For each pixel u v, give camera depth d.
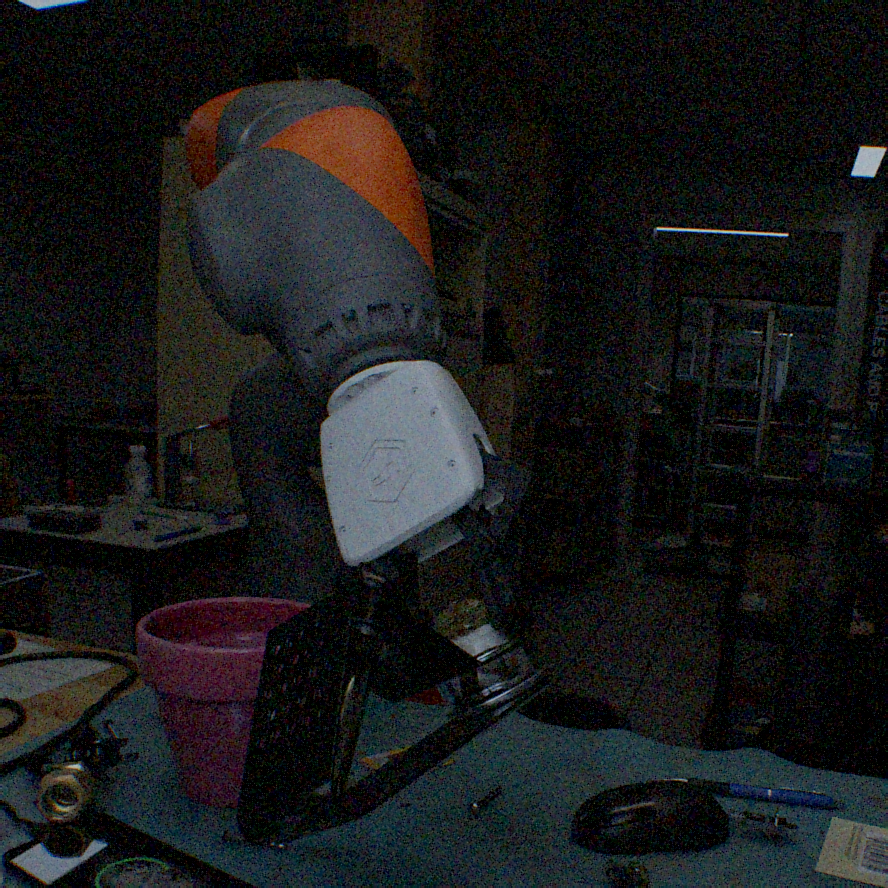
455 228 2.475
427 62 2.587
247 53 3.436
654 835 0.577
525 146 4.205
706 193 4.997
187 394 1.864
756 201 4.939
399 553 0.520
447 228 2.484
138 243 4.835
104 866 0.490
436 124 2.274
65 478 4.523
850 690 0.867
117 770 0.630
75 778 0.538
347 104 0.842
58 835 0.518
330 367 0.514
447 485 0.473
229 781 0.583
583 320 5.303
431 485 0.477
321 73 1.865
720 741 2.668
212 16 3.030
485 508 0.506
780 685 0.856
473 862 0.554
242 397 1.158
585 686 3.232
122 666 0.852
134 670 0.824
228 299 0.530
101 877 0.479
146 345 4.936
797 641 0.836
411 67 2.544
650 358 8.730
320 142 0.522
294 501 1.186
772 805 0.660
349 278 0.503
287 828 0.354
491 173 4.288
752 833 0.615
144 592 1.459
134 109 4.261
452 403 0.494
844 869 0.569
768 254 7.864
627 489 5.406
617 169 5.093
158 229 4.788
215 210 0.515
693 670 3.502
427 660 0.435
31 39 3.200
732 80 3.461
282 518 1.180
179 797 0.601
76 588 3.993
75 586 4.026
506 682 0.462
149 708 0.750
